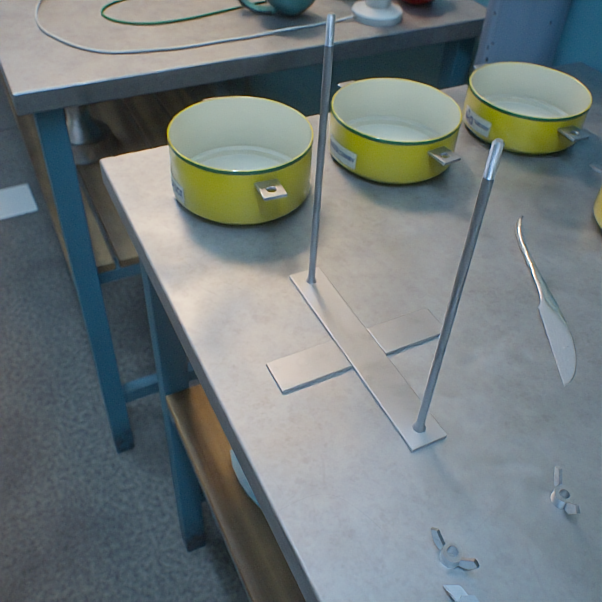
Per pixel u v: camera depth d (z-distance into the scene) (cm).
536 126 72.2
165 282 56.8
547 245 63.3
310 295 56.1
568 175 72.7
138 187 66.9
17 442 137.0
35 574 117.5
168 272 57.7
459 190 69.4
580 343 54.0
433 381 42.9
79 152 129.5
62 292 170.1
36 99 81.5
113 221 117.9
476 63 102.2
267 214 62.0
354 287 57.5
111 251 182.9
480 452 45.8
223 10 101.9
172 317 55.8
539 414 48.4
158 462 135.2
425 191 69.0
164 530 124.7
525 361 52.2
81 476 132.0
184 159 59.4
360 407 48.1
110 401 125.1
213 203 60.9
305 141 66.9
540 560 40.3
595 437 47.2
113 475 132.6
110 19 97.3
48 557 119.8
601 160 69.9
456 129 67.9
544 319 55.3
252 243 61.3
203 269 58.3
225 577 118.8
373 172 68.2
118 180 67.6
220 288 56.6
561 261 61.6
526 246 61.7
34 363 152.6
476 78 80.5
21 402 144.4
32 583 116.3
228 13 102.0
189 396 90.5
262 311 54.8
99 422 141.6
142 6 102.3
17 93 80.1
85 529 124.0
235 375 49.7
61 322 162.4
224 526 77.0
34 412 142.7
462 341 53.4
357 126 77.7
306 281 57.3
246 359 50.9
